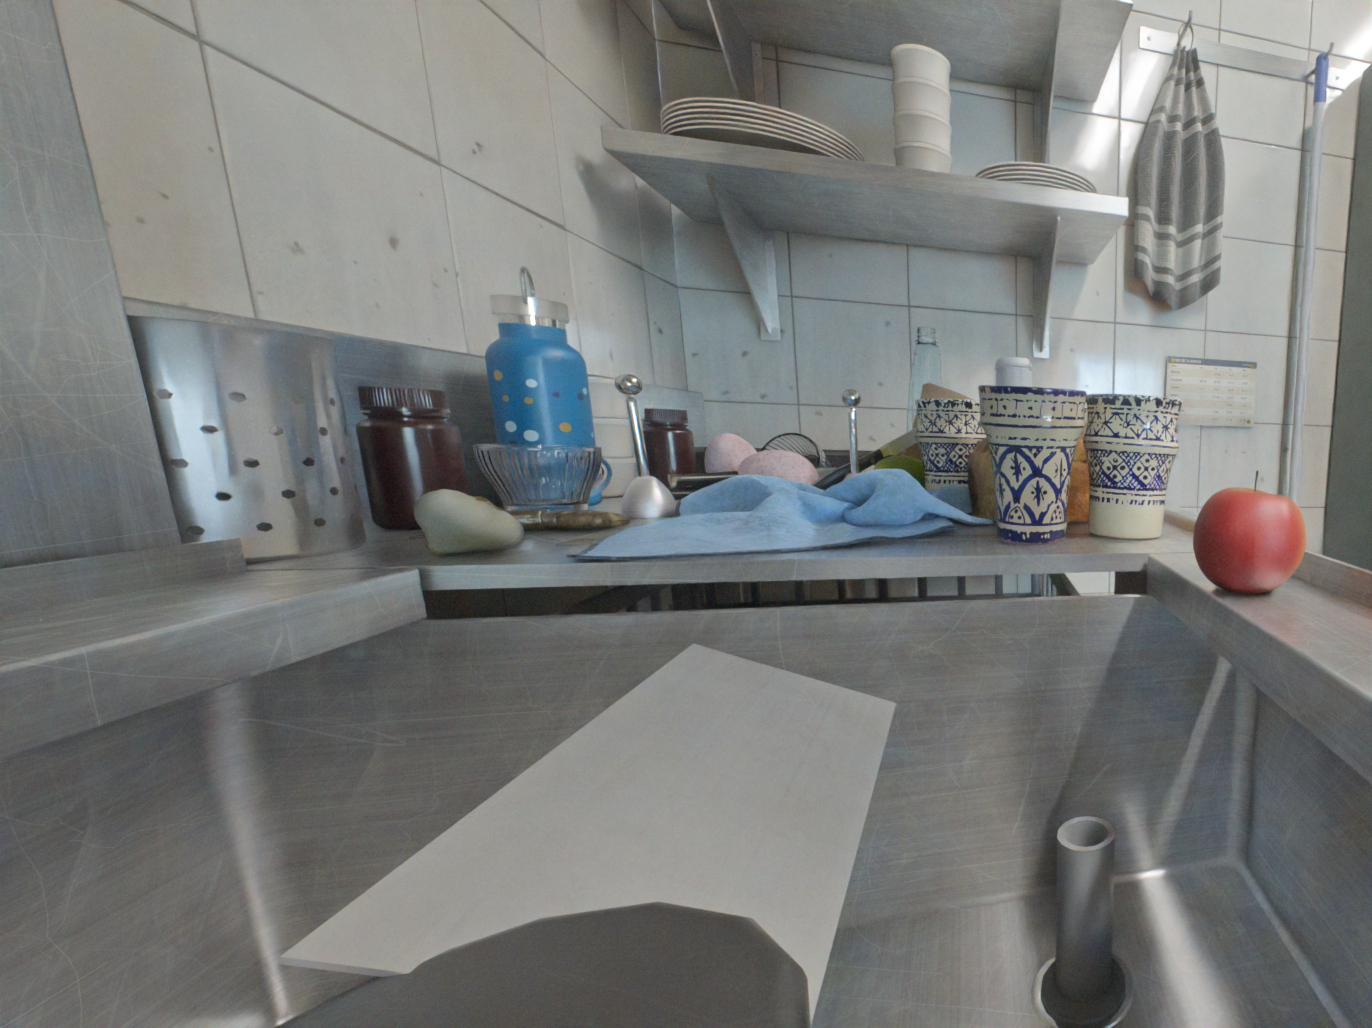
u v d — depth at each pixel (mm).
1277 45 1322
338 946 124
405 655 344
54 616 245
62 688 208
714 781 214
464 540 373
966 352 1265
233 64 440
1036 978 394
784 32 1048
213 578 309
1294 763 425
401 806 356
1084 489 591
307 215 488
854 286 1192
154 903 298
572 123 824
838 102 1134
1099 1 951
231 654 256
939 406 636
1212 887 482
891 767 426
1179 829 496
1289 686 256
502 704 360
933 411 639
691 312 1131
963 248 1205
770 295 1148
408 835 359
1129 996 383
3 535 258
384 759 350
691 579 384
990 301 1261
